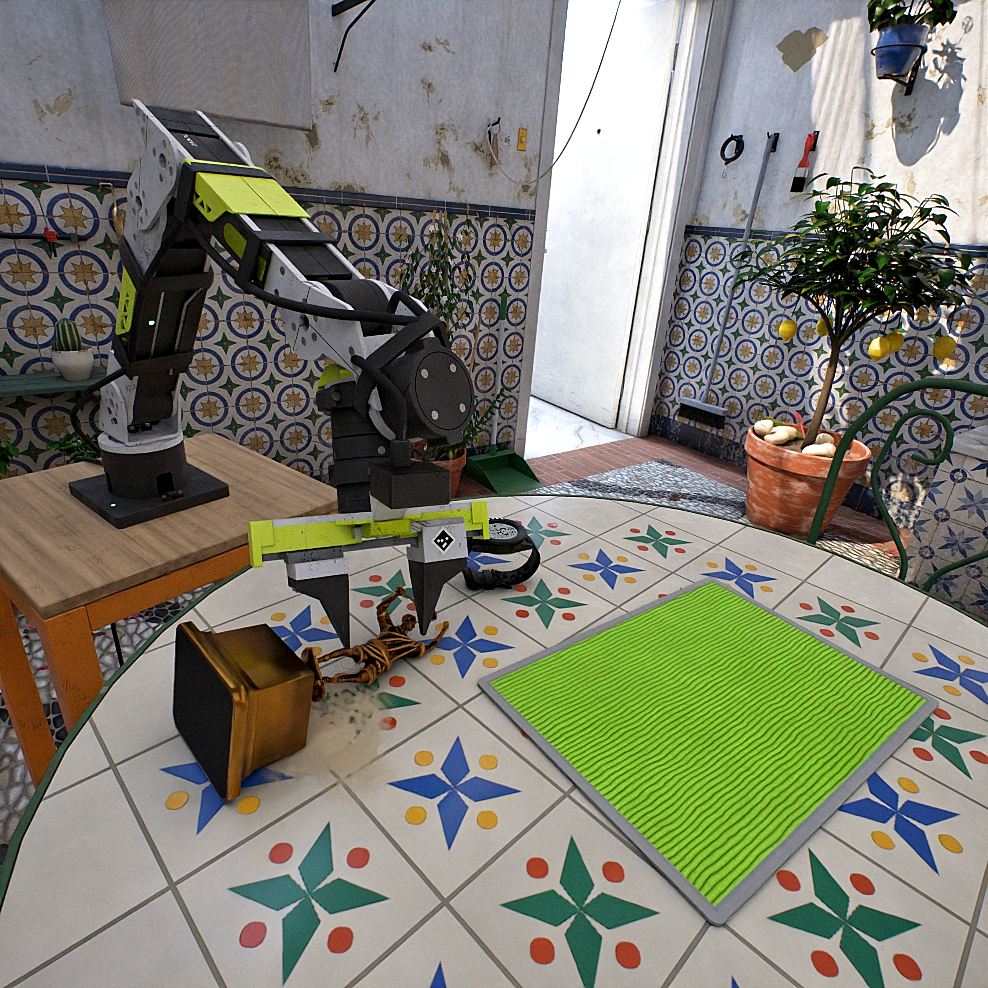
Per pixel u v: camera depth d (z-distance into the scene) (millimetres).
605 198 3228
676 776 396
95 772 370
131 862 321
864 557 2271
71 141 1545
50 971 273
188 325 651
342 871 326
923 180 2251
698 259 3050
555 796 379
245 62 1555
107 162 1604
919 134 2233
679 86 2786
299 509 788
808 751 423
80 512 739
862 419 988
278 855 331
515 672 477
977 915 327
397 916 307
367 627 520
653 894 326
